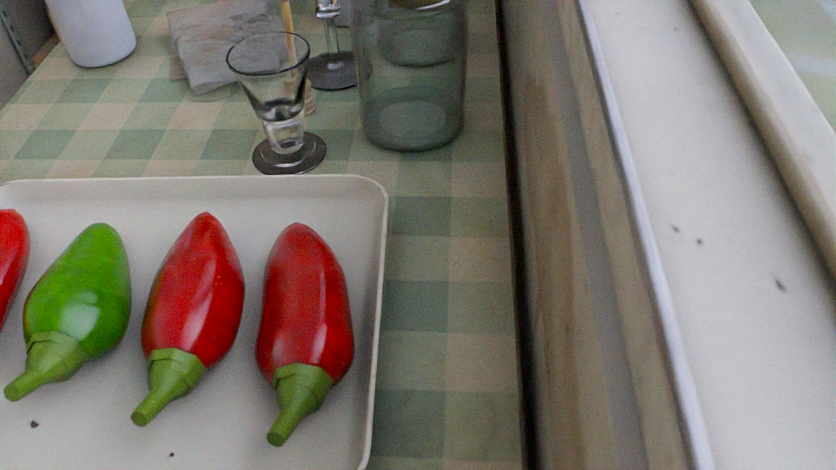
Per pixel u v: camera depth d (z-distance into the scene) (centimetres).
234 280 38.5
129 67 61.9
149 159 51.7
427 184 48.5
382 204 44.3
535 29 40.9
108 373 37.4
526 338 43.5
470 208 46.5
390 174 49.4
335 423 34.8
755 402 16.4
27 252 42.2
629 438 19.1
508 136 62.4
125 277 39.9
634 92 26.2
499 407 35.5
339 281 38.1
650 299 18.4
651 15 30.7
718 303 18.7
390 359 37.9
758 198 21.7
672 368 16.4
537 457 36.3
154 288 37.4
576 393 25.1
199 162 51.2
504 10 70.4
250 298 41.0
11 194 46.9
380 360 37.9
